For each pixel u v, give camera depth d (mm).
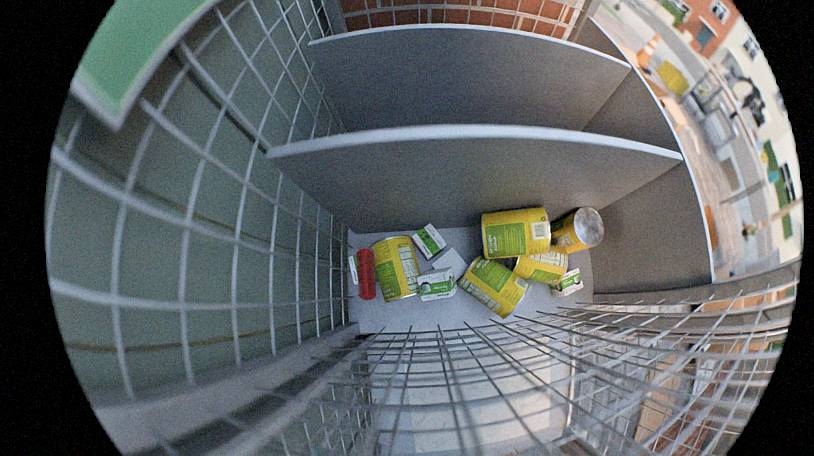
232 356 137
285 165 185
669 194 215
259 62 176
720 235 841
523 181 256
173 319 84
